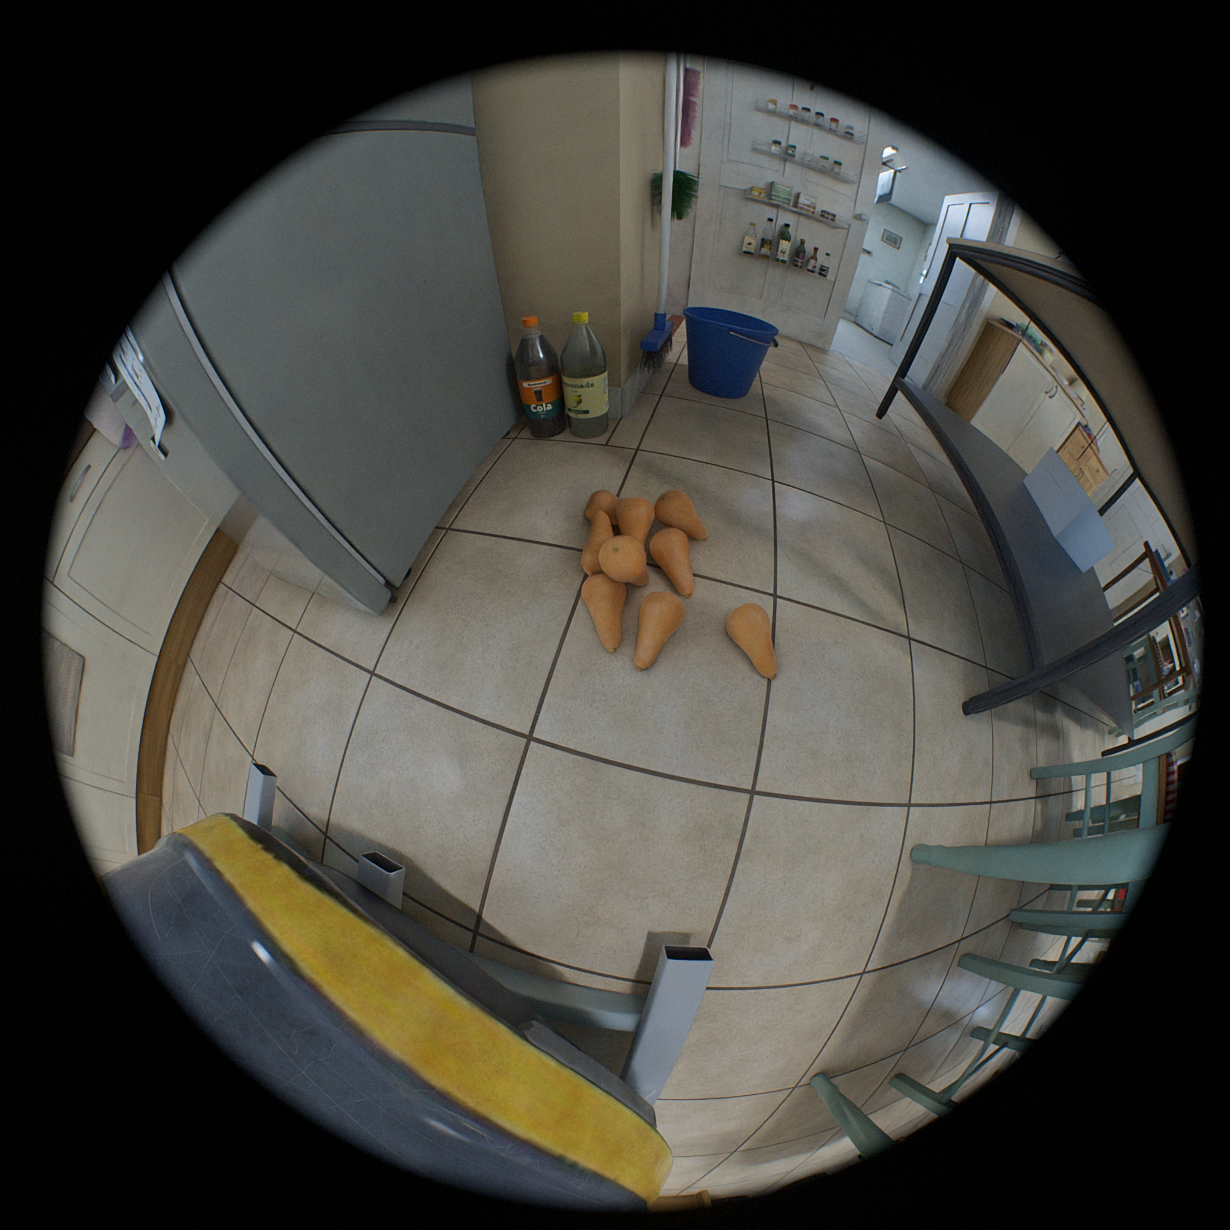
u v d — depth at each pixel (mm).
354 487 342
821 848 362
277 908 96
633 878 360
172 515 295
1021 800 316
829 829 374
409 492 460
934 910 268
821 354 1239
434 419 446
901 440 848
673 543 499
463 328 390
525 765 424
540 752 433
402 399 357
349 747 418
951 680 460
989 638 498
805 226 588
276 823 333
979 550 626
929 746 411
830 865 349
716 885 352
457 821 385
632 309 545
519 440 727
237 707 423
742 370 721
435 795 399
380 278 181
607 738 442
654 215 378
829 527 609
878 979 227
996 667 465
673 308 1326
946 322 768
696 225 762
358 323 205
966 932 213
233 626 517
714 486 646
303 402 200
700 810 399
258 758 383
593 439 718
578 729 447
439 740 434
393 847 357
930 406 601
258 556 394
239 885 83
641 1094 116
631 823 393
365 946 125
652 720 452
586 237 323
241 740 391
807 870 350
